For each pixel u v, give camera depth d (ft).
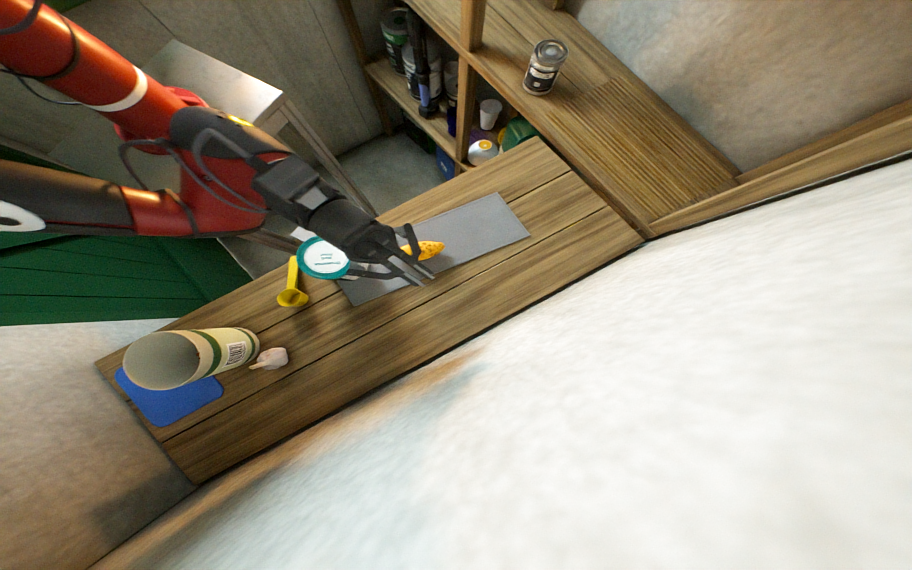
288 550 0.485
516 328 1.305
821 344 0.324
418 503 0.425
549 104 1.728
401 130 4.624
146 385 1.213
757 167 1.588
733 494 0.226
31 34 1.015
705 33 1.405
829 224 0.629
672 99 1.727
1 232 1.906
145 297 2.496
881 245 0.450
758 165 1.636
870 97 1.168
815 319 0.367
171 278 2.931
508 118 2.905
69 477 1.237
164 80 1.638
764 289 0.505
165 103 1.434
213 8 2.261
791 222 0.769
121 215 0.784
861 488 0.191
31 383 1.365
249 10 2.381
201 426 1.577
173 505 1.443
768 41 1.269
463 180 1.715
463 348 1.520
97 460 1.346
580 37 1.773
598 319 0.821
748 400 0.302
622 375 0.474
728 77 1.459
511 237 1.669
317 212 0.831
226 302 1.641
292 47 2.799
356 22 2.775
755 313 0.448
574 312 1.040
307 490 0.706
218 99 1.628
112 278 2.375
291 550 0.480
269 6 2.421
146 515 1.337
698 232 1.274
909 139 0.738
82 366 1.581
